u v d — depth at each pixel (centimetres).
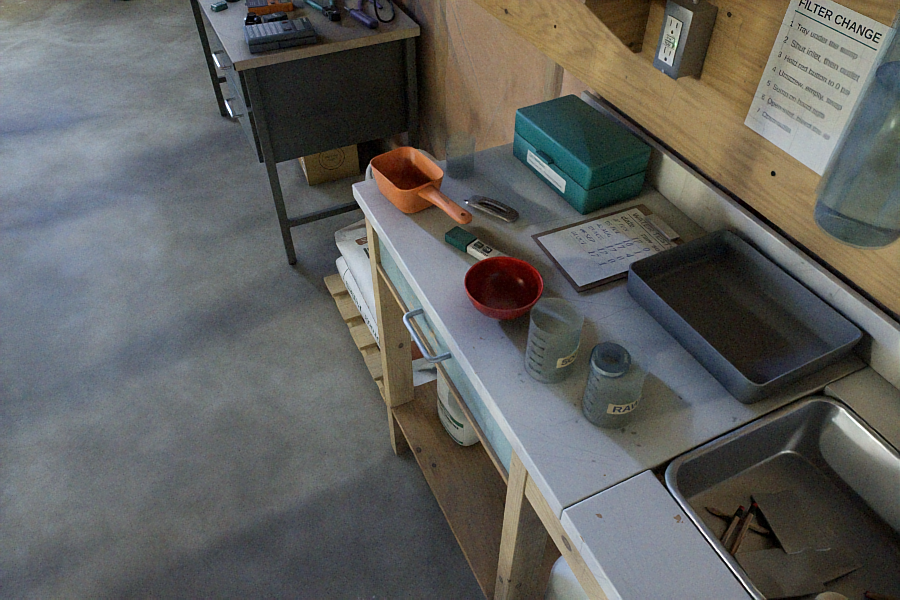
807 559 80.5
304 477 172.0
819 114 85.8
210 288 223.9
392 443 176.1
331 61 193.1
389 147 281.3
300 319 213.3
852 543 83.4
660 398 85.1
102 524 162.8
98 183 269.2
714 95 101.2
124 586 151.9
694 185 108.9
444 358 102.4
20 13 399.6
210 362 200.3
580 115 118.8
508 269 98.2
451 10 181.6
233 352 203.2
